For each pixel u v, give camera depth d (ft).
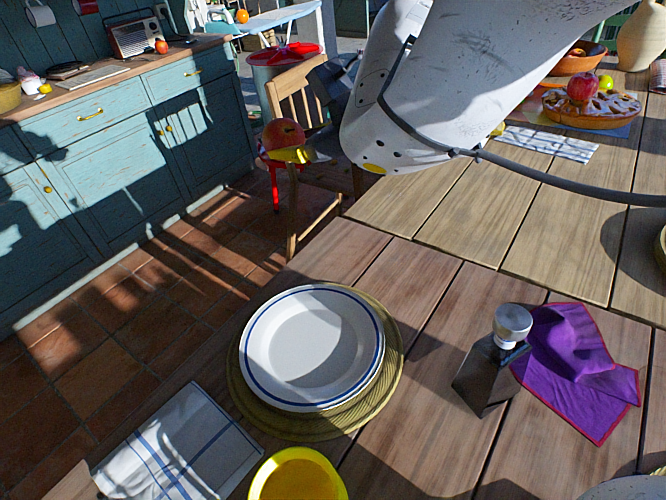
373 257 2.490
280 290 2.356
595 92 3.474
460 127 0.696
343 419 1.684
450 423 1.636
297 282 2.393
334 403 1.665
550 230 2.500
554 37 0.561
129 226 6.424
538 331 1.887
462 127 0.697
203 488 1.531
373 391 1.768
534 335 1.904
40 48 5.678
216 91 6.948
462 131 0.707
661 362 1.726
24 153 4.810
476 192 2.918
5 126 4.556
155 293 5.917
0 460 4.125
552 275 2.204
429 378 1.807
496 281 2.218
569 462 1.466
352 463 1.558
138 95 5.771
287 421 1.704
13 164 4.751
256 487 1.265
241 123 7.704
